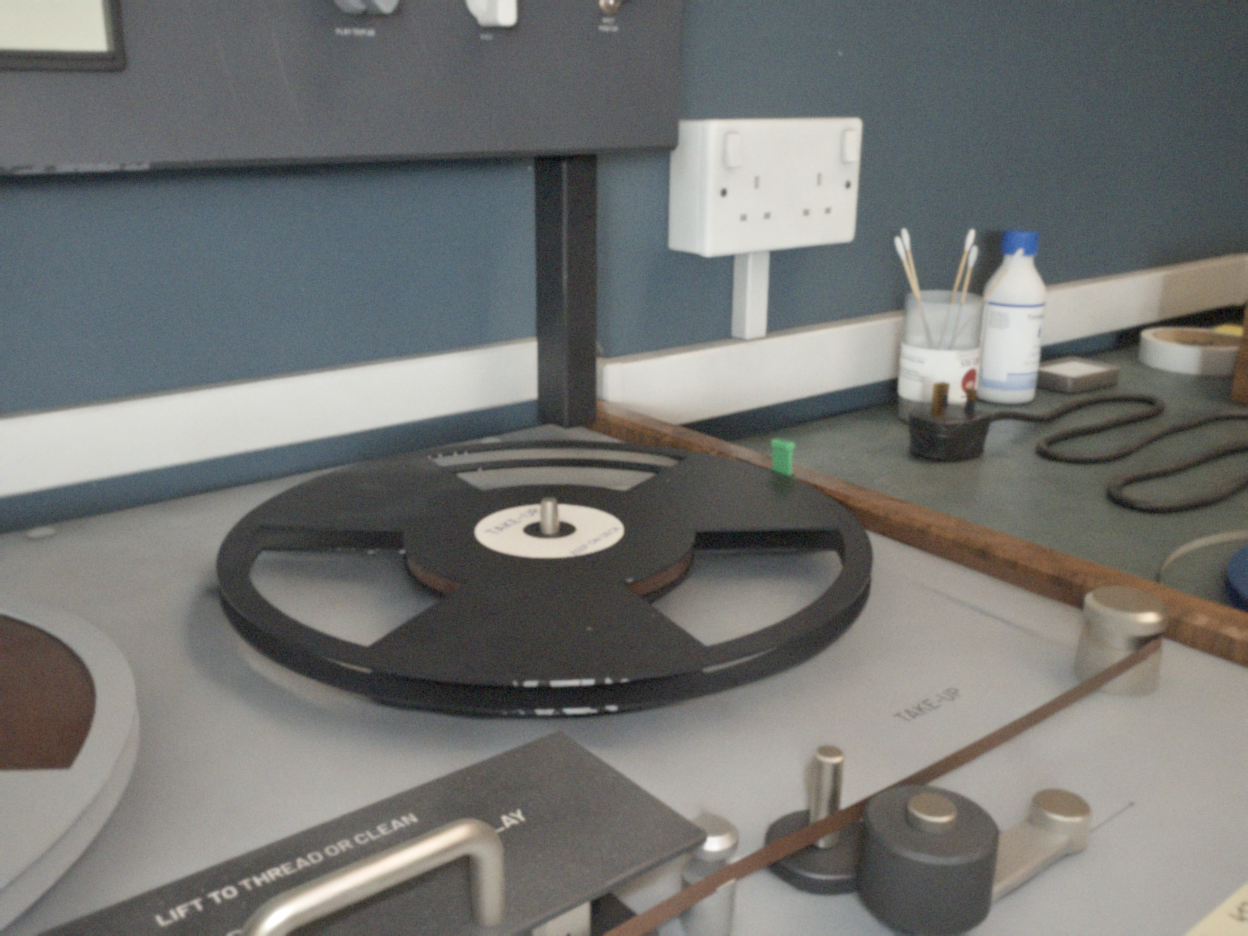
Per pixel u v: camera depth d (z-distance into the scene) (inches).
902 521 22.08
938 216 38.63
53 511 23.53
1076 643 18.11
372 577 20.30
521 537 19.34
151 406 23.51
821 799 12.61
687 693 15.26
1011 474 31.11
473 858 9.59
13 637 15.97
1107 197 44.65
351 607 19.13
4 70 16.66
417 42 20.41
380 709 16.03
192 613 18.87
